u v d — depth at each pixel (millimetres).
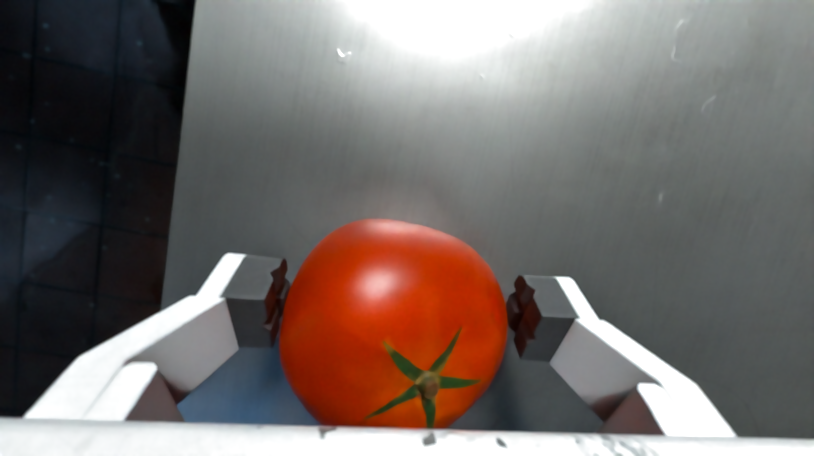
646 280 132
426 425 82
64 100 855
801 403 142
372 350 71
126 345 59
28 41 833
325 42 115
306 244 125
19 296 923
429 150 122
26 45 834
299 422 135
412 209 125
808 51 122
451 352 79
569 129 123
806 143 127
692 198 128
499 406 137
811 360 140
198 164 119
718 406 141
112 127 868
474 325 80
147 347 60
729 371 139
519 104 121
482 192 125
